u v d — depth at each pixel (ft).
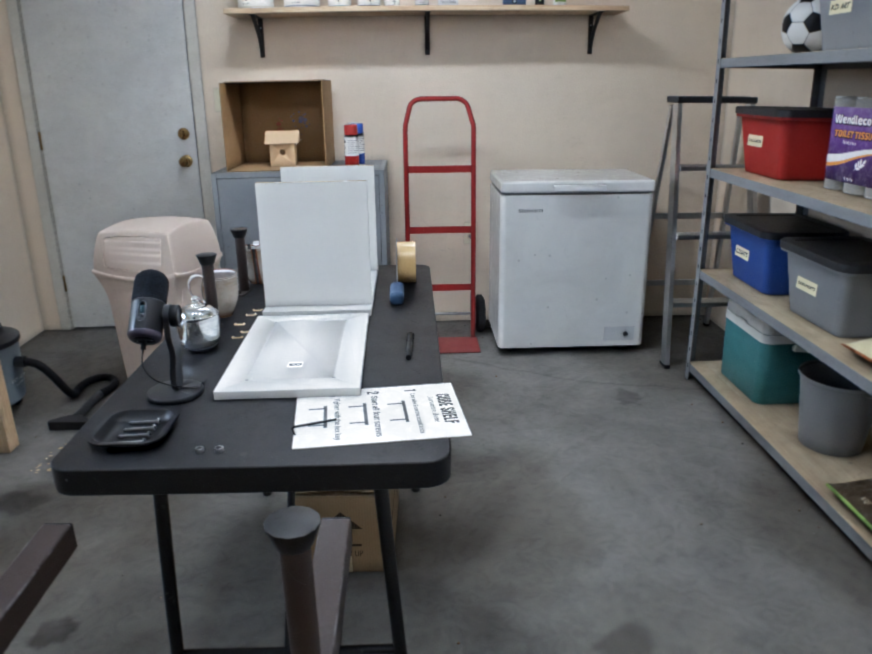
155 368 4.594
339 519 2.867
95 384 10.480
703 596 5.980
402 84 11.809
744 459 8.182
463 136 12.127
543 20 11.570
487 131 12.116
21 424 9.215
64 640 5.528
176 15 11.301
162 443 3.615
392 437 3.656
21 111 11.661
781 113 7.861
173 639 4.218
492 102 11.964
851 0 6.500
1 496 7.545
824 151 8.069
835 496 6.924
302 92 11.611
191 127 11.882
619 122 12.155
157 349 4.931
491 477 7.901
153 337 3.893
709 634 5.552
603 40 11.708
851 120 7.114
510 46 11.683
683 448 8.461
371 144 12.105
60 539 2.741
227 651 4.295
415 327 5.324
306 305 5.701
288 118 11.735
